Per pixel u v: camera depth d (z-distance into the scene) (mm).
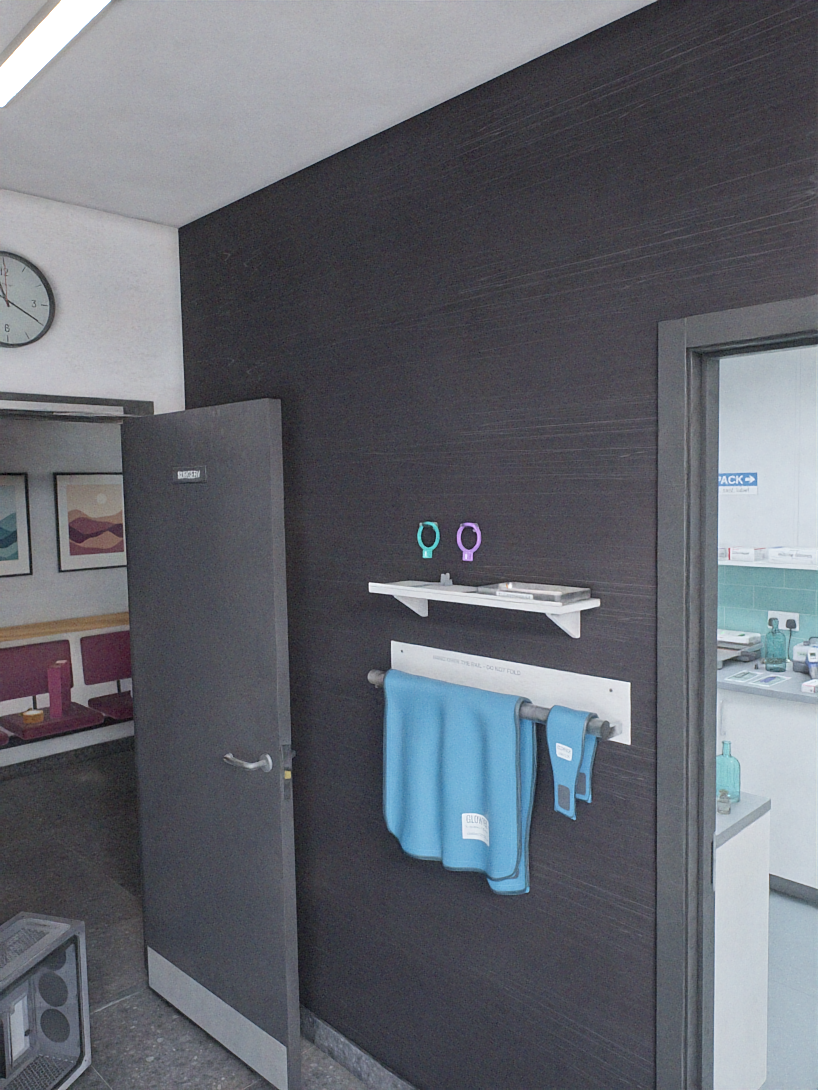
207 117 2105
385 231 2221
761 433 4081
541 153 1848
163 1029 2788
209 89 1958
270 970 2464
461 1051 2219
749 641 4014
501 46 1791
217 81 1920
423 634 2218
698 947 1745
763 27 1489
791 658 4041
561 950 1955
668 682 1695
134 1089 2511
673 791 1703
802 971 3045
